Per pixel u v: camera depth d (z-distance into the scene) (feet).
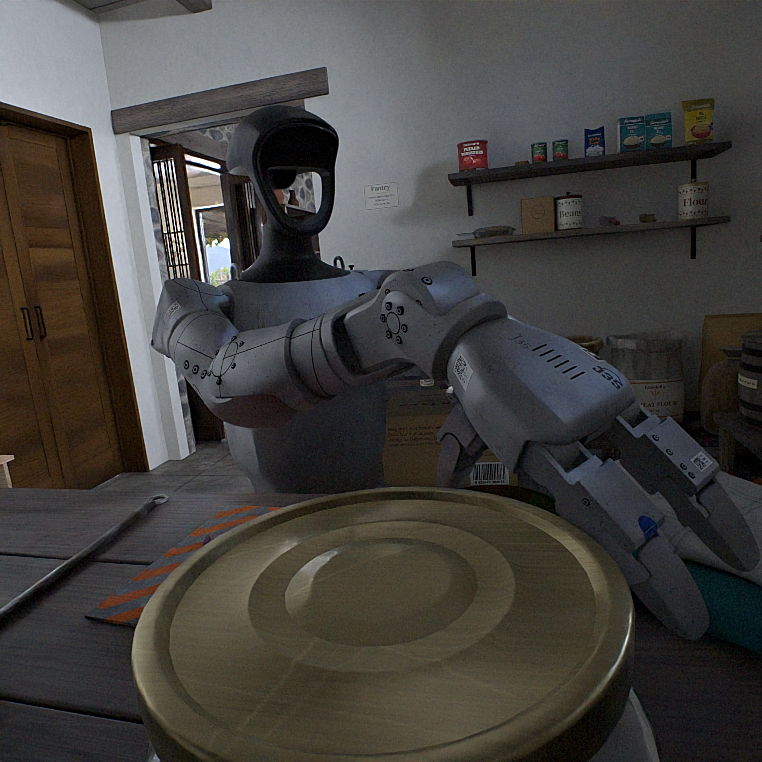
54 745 0.900
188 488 10.359
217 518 1.743
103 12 10.385
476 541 0.381
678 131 8.611
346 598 0.323
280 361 1.273
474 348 0.943
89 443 10.682
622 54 8.561
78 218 10.543
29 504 2.029
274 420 1.472
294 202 18.112
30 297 9.433
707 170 8.632
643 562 0.747
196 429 13.262
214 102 10.188
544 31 8.749
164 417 12.024
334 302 2.124
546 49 8.799
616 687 0.245
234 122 10.891
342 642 0.290
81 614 1.285
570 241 9.347
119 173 10.983
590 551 0.346
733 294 8.924
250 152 1.939
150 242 11.383
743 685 0.896
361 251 10.226
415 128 9.539
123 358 11.022
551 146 9.097
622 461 0.939
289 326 1.317
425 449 4.855
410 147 9.627
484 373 0.896
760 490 1.367
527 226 8.898
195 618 0.322
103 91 10.574
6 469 7.571
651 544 0.764
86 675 1.071
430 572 0.343
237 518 1.730
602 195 9.076
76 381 10.418
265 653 0.284
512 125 9.168
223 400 1.402
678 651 0.993
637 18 8.403
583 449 0.853
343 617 0.305
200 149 13.794
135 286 11.370
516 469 0.874
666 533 1.186
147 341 11.688
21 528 1.814
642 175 8.870
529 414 0.834
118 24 10.375
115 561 1.544
